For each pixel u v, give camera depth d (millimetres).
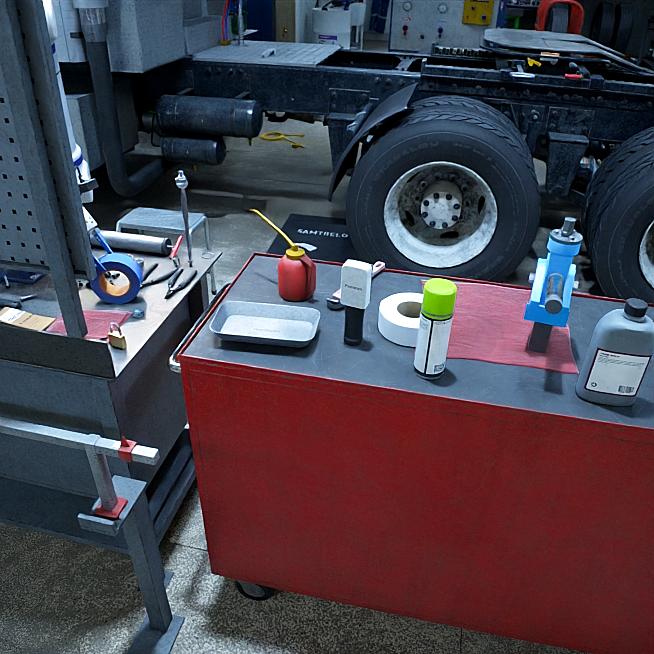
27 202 1182
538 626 1542
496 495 1313
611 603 1430
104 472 1290
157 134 6110
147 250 1856
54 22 1764
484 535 1392
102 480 1290
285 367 1277
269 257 1710
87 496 1766
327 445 1343
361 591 1624
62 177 1132
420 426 1252
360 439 1311
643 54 11823
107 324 1514
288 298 1503
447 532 1415
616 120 3389
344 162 3459
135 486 1423
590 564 1369
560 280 1199
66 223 1189
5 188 1175
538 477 1257
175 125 3696
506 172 2919
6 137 1110
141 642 1714
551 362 1314
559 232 1213
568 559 1376
